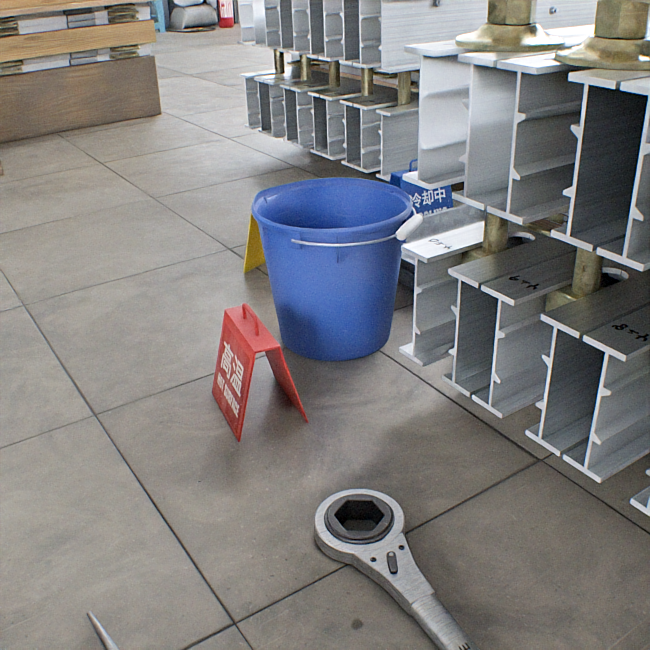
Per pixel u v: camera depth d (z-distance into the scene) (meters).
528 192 0.865
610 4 0.751
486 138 0.895
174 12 6.275
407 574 0.831
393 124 1.889
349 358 1.303
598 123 0.745
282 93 2.330
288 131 2.295
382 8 1.731
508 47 0.857
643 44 0.754
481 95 0.862
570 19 2.091
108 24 2.925
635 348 0.788
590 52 0.765
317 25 2.018
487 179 0.924
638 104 0.771
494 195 0.921
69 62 2.918
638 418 0.879
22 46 2.757
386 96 2.019
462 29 1.889
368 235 1.168
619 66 0.737
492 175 0.927
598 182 0.785
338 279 1.202
